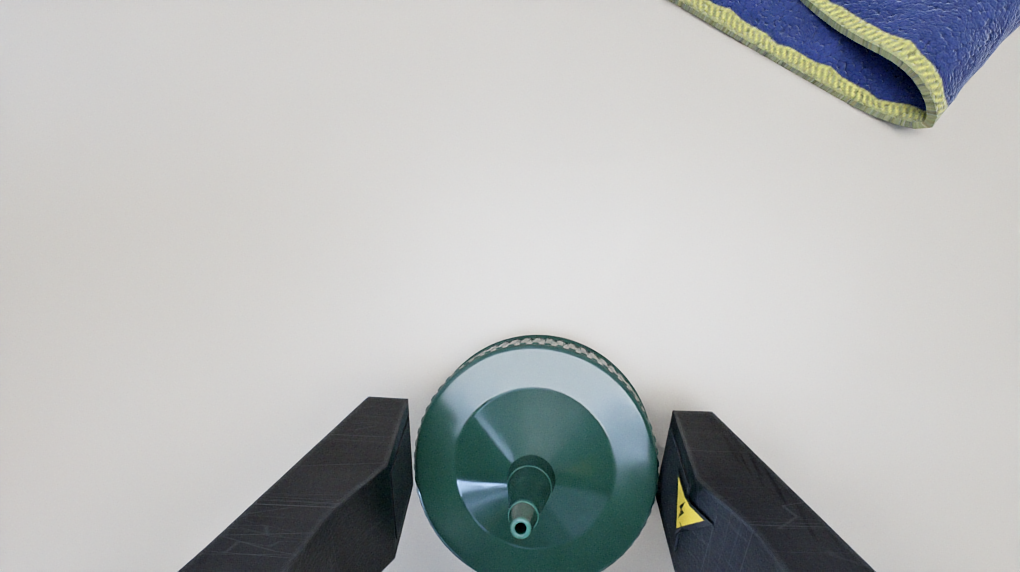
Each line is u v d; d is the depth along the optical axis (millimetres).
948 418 137
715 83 142
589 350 143
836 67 138
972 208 137
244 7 153
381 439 110
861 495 139
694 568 110
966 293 137
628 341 144
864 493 139
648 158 144
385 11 150
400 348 149
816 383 140
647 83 144
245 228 153
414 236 149
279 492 97
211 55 154
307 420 151
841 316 139
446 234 148
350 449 107
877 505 139
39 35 158
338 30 151
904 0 129
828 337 140
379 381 149
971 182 137
